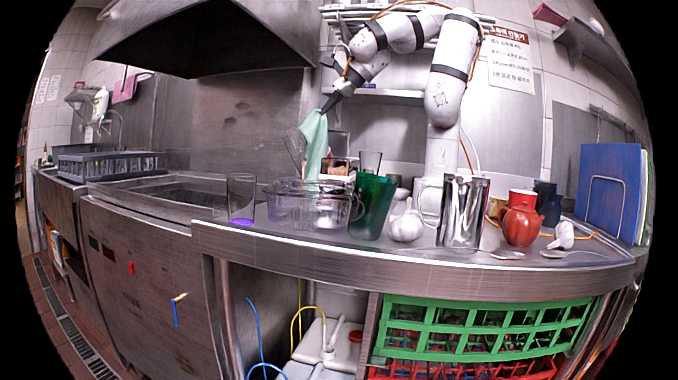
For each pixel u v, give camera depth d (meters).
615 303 0.298
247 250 0.406
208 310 0.495
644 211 0.293
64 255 1.020
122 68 1.389
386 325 0.463
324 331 0.804
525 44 0.810
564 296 0.287
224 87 1.075
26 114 1.832
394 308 0.565
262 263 0.402
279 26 0.644
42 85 1.001
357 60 0.653
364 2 0.966
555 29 0.742
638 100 0.513
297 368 0.741
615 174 0.472
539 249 0.414
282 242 0.389
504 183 0.901
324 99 1.061
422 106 0.950
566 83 0.779
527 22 0.787
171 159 1.285
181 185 1.142
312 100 1.073
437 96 0.498
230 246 0.414
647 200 0.284
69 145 1.250
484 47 0.870
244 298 0.638
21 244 0.907
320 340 0.903
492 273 0.318
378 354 0.476
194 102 1.125
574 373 0.347
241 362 0.535
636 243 0.329
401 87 0.980
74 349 0.600
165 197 1.041
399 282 0.352
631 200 0.362
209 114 1.108
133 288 0.571
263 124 1.046
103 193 0.630
